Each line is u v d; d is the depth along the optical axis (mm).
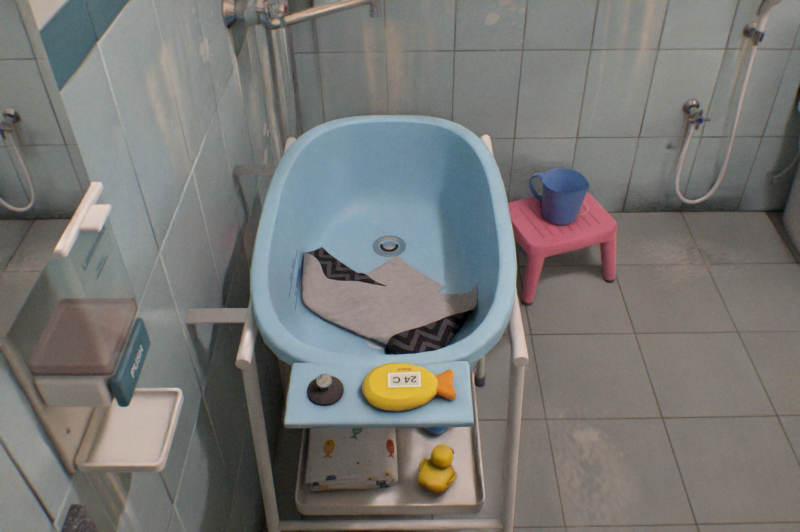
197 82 1179
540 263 2125
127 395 656
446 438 1472
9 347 600
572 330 2127
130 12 893
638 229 2482
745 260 2352
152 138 969
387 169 1531
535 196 2192
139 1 923
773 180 2412
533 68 2202
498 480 1753
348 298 1344
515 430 1156
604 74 2214
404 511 1337
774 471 1756
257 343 1626
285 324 1208
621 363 2028
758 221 2507
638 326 2135
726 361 2027
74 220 561
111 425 755
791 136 2356
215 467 1262
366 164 1524
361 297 1346
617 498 1710
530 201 2256
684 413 1894
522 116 2309
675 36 2134
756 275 2296
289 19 1474
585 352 2062
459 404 931
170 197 1042
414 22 2109
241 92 1492
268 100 1781
